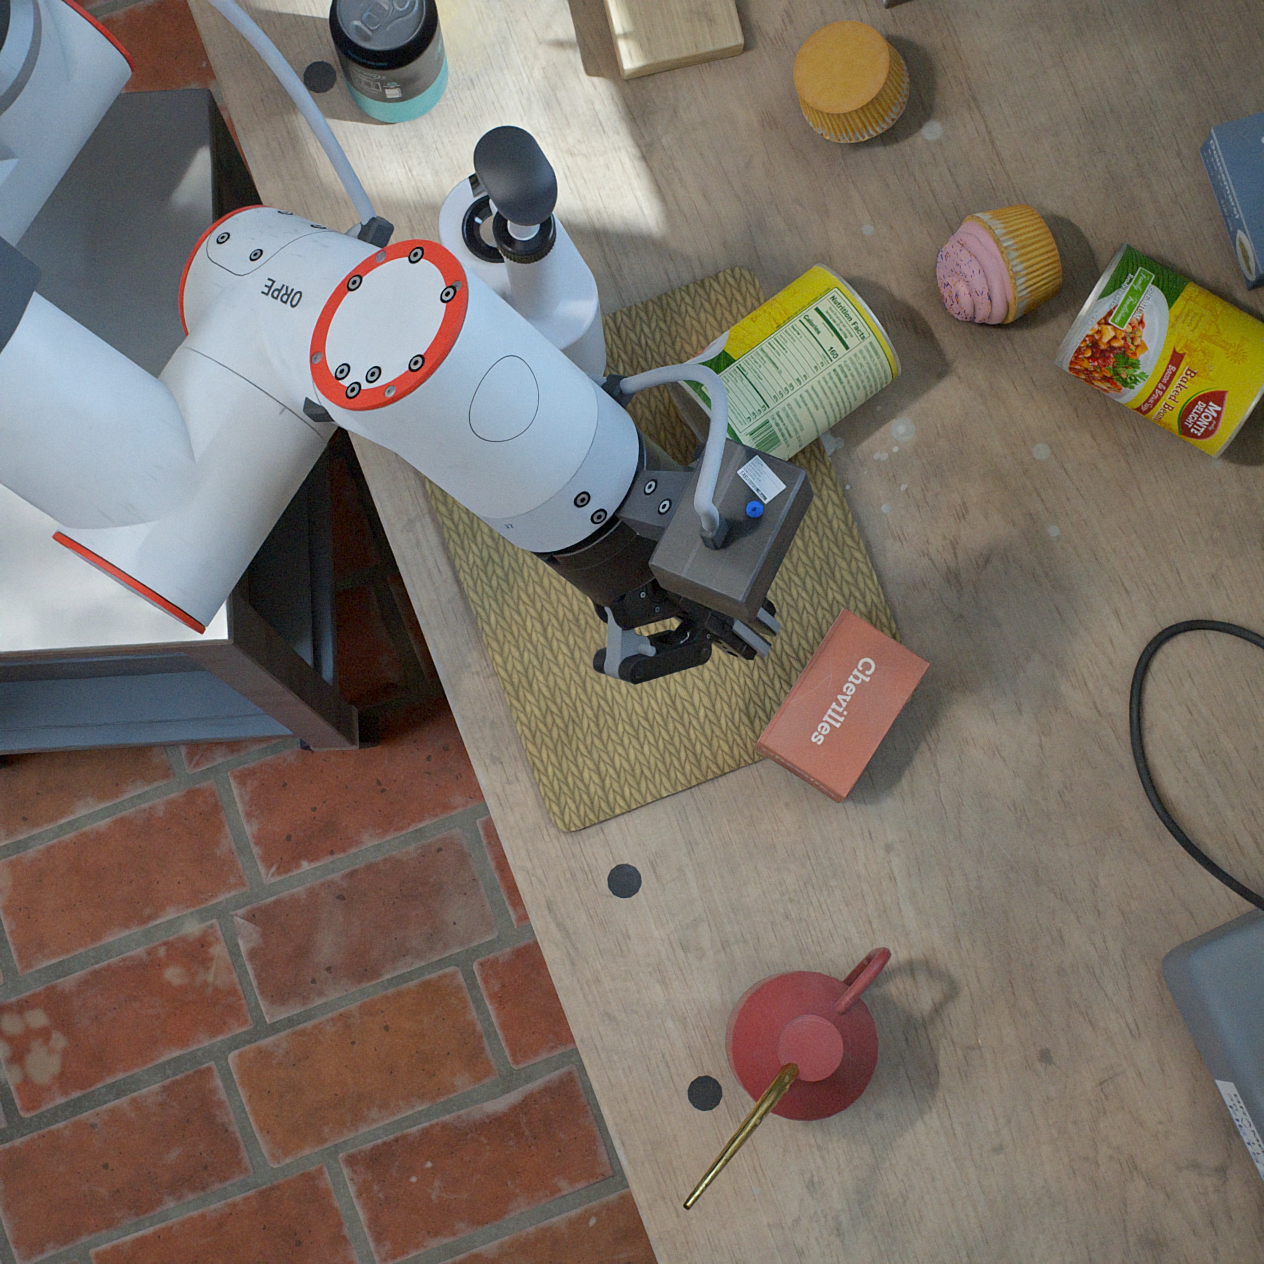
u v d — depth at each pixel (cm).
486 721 136.2
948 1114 133.4
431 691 225.2
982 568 137.3
